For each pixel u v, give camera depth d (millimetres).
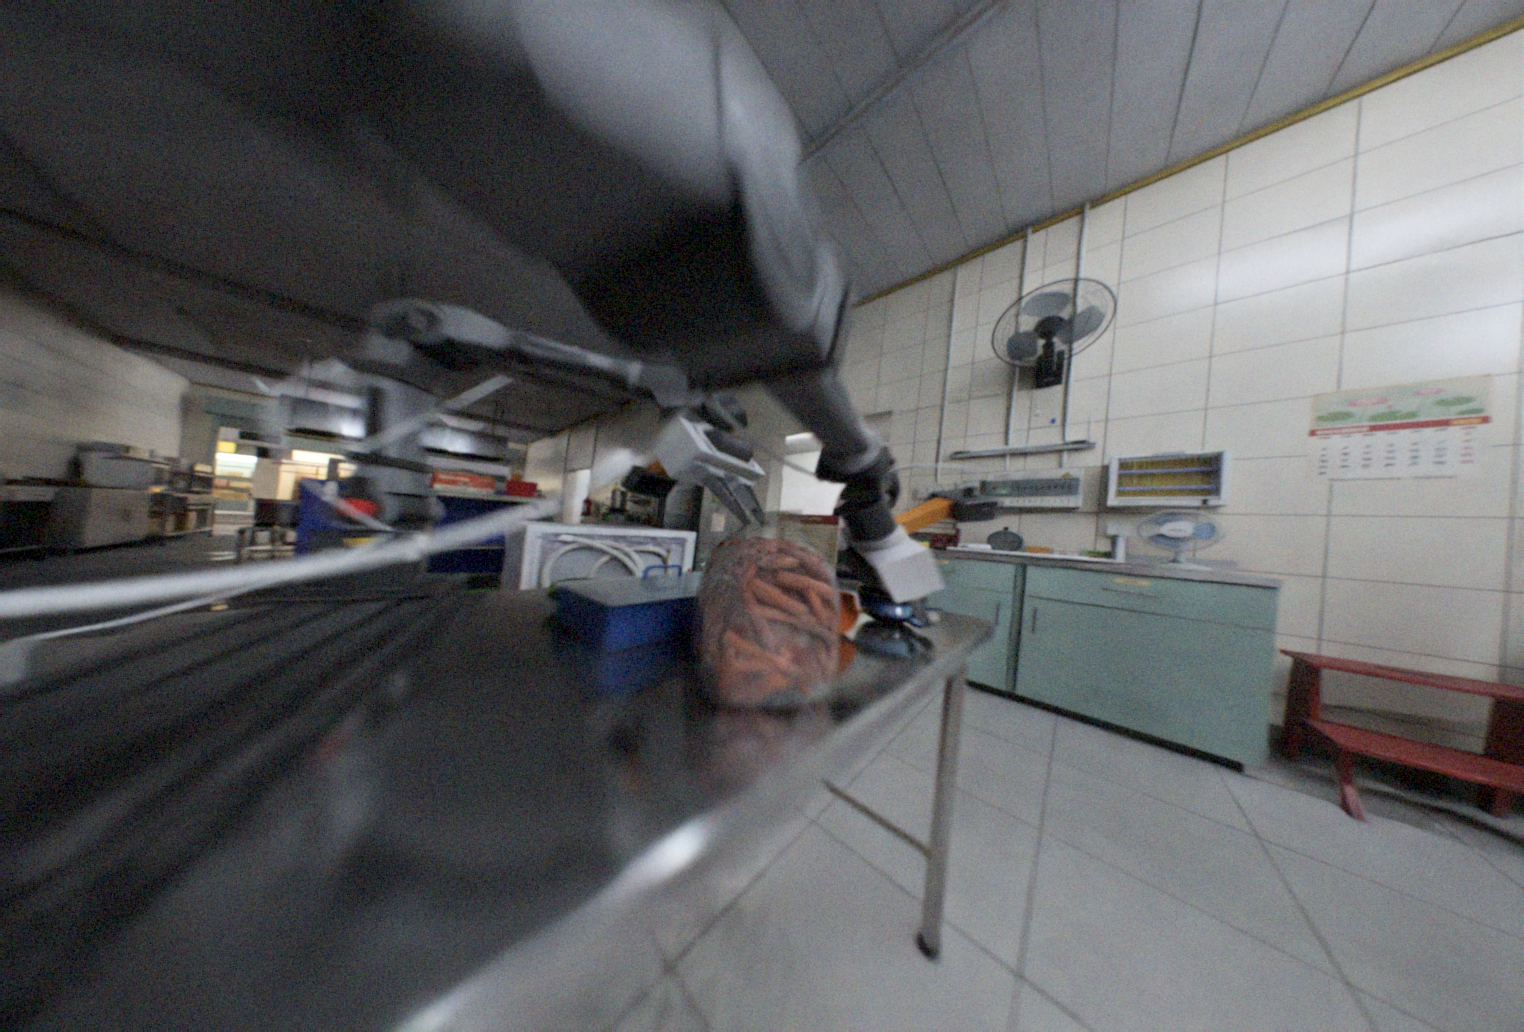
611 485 5479
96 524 3412
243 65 52
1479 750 1073
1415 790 1097
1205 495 1414
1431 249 1196
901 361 2445
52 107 1680
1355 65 1257
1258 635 1104
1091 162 1628
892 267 2343
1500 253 1119
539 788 171
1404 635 1167
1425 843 888
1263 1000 551
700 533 2939
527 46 60
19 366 3192
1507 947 653
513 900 121
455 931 111
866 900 664
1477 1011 555
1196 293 1548
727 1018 493
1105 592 1344
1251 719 1098
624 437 5323
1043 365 1727
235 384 5767
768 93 1446
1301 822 933
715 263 108
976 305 2151
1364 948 636
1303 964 604
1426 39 1185
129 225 2407
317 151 66
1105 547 1669
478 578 3505
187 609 2046
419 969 101
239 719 162
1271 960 607
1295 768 1173
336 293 3046
